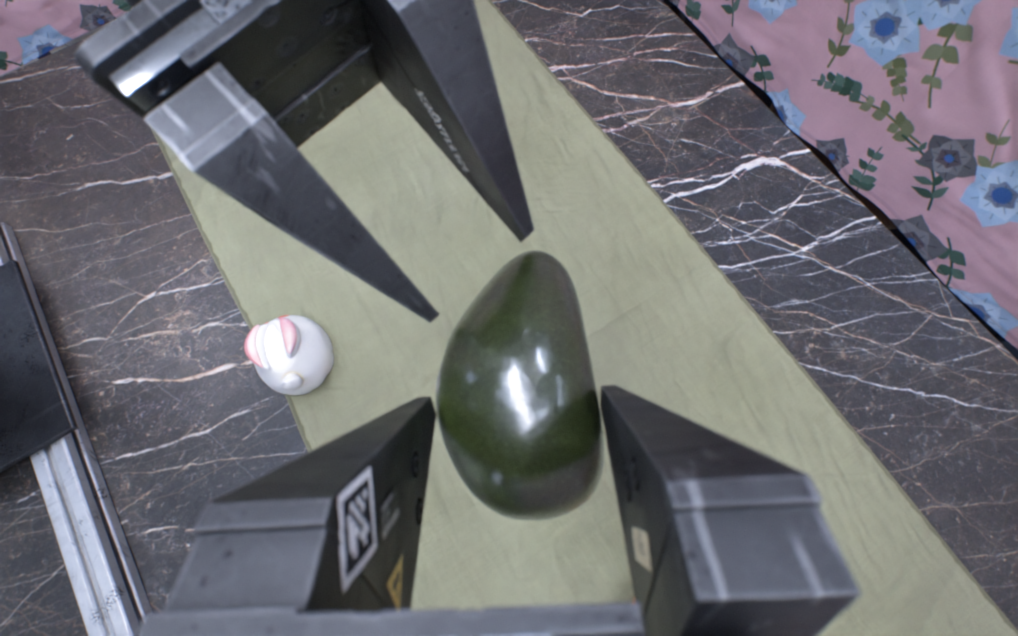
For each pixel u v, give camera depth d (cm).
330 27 15.6
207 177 13.2
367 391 46.5
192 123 13.2
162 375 47.5
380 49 17.4
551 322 17.3
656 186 52.4
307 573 8.5
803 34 48.3
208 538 9.1
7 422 42.8
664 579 9.8
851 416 44.8
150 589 42.0
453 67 15.3
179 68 13.7
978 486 42.8
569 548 42.1
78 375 47.7
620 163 53.3
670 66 57.1
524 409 16.0
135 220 52.7
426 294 49.3
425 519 43.0
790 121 53.6
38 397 43.4
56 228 52.6
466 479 17.5
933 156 43.8
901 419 44.7
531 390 16.2
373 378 46.8
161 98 14.1
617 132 54.5
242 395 46.8
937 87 40.3
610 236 50.7
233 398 46.7
